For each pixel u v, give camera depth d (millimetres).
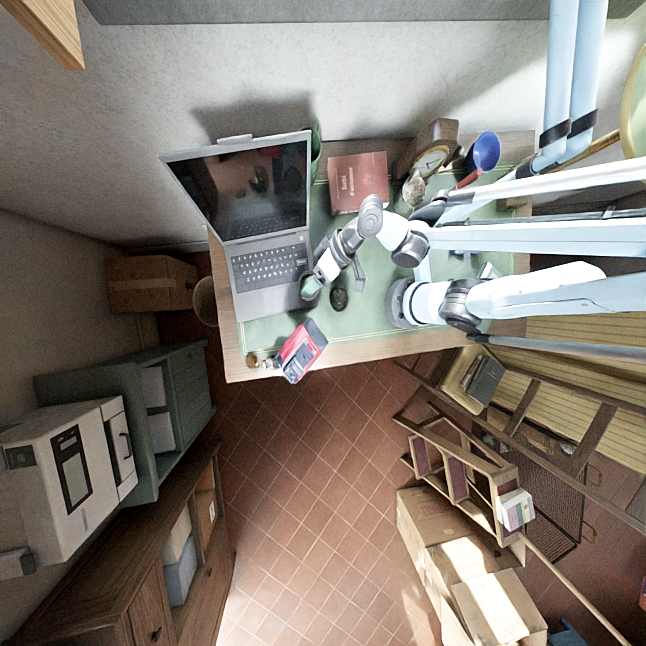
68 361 754
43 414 579
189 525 969
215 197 342
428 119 483
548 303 199
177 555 866
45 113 364
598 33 174
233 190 337
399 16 277
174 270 981
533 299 213
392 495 1515
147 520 844
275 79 357
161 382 864
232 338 522
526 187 170
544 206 1230
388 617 1631
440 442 1115
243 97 380
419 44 332
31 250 674
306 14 263
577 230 151
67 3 121
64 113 368
